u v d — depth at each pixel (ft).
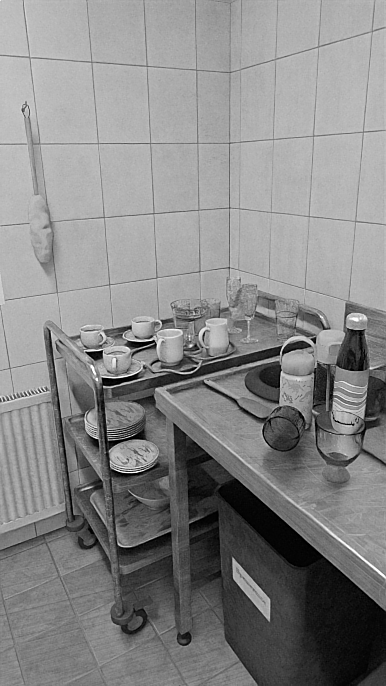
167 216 6.329
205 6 5.816
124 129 5.743
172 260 6.544
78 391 6.390
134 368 4.751
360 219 4.871
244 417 3.786
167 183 6.201
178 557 4.724
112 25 5.364
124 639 5.212
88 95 5.441
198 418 3.709
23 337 5.831
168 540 5.339
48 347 5.501
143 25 5.526
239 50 5.969
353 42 4.562
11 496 5.980
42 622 5.435
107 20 5.325
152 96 5.799
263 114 5.812
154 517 5.675
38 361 6.006
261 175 6.050
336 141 4.949
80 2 5.146
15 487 5.989
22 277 5.632
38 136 5.303
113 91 5.562
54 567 6.171
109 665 4.945
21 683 4.795
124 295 6.336
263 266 6.352
